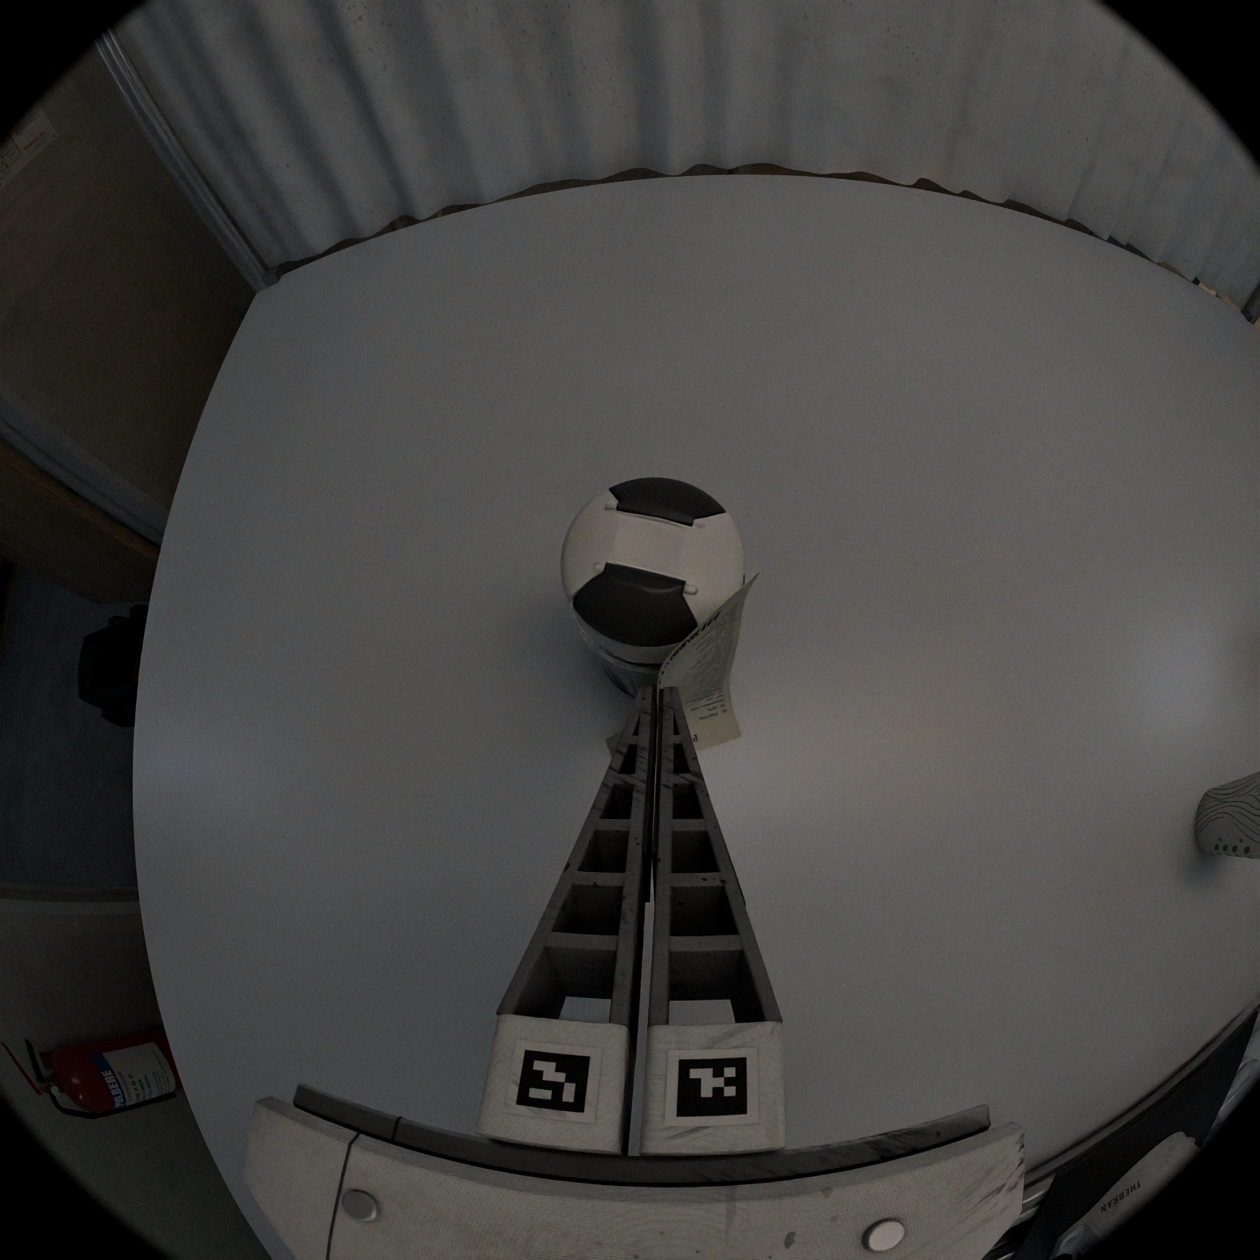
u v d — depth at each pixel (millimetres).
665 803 115
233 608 376
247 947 294
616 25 304
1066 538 317
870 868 277
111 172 509
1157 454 327
